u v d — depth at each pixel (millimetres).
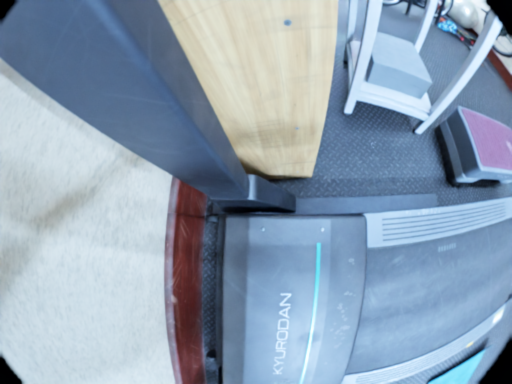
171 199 495
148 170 418
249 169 533
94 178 261
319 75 175
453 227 275
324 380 240
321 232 346
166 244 462
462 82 173
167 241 463
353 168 552
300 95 215
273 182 621
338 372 247
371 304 316
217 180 201
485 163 213
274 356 277
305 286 320
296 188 593
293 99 225
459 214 274
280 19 110
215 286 577
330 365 256
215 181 206
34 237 124
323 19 101
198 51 148
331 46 130
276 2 92
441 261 270
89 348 145
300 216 363
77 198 221
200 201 628
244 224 370
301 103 232
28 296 77
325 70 165
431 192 434
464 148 297
